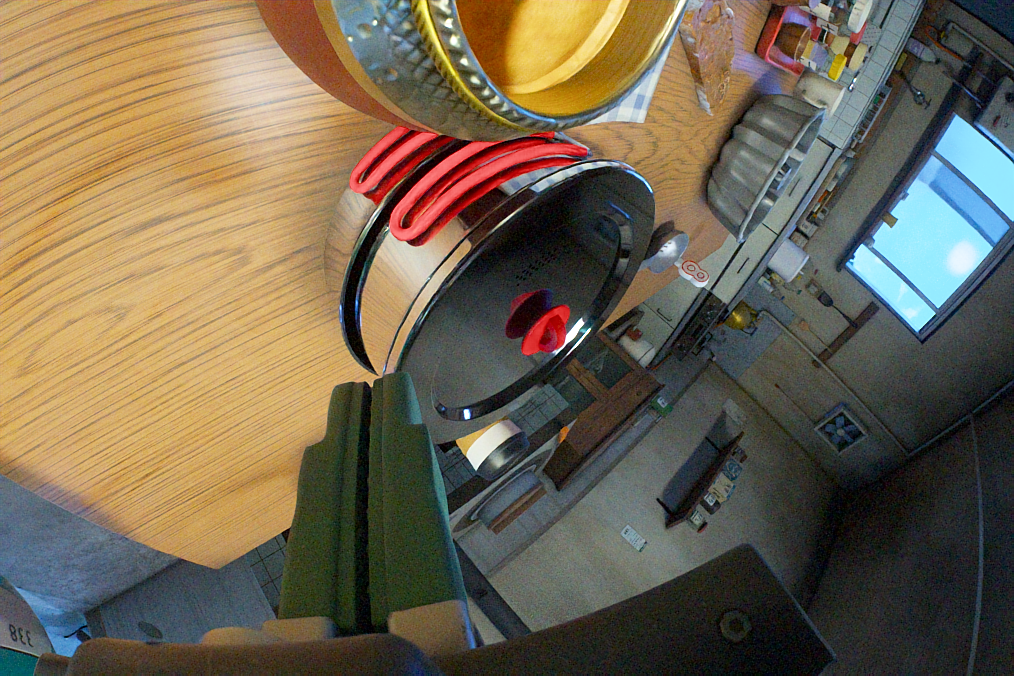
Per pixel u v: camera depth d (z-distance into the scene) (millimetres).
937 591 885
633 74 76
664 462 2212
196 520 253
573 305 231
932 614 824
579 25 92
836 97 480
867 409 1925
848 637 1182
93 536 834
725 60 300
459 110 64
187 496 229
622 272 239
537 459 1549
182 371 170
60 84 57
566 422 1473
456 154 144
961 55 778
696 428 2415
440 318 135
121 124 83
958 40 751
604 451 2198
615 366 2252
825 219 1781
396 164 160
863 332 1828
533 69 102
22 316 84
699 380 2700
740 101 419
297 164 150
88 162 81
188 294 149
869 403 1920
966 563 827
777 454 2381
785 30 320
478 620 1506
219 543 299
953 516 1083
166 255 129
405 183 147
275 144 136
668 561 1813
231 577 1356
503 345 202
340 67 57
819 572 1815
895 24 746
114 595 1062
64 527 711
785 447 2433
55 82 55
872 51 878
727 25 255
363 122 158
